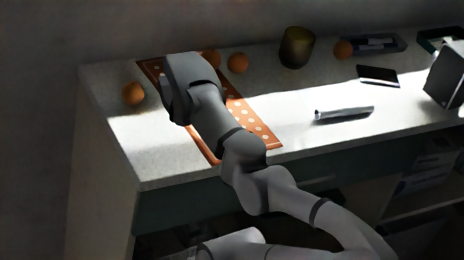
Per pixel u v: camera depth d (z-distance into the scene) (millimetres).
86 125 1564
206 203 1449
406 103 1688
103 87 1490
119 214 1456
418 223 2334
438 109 1698
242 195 1059
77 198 1730
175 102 1185
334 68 1740
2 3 1353
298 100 1604
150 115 1452
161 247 1794
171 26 1587
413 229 2122
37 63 1485
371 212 1902
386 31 1943
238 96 1564
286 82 1649
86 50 1522
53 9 1415
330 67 1740
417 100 1709
